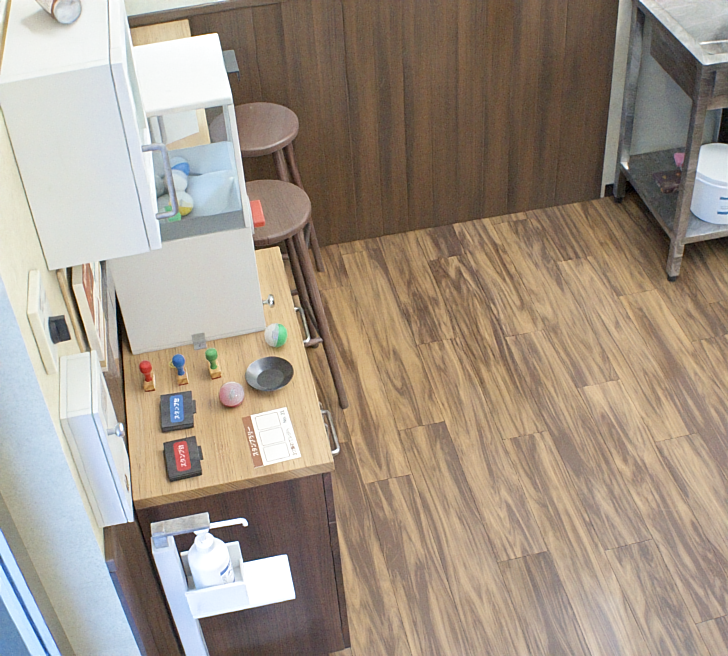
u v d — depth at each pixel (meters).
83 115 1.519
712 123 4.074
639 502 3.051
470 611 2.806
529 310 3.704
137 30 3.275
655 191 3.865
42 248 1.650
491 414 3.343
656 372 3.446
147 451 2.213
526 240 4.003
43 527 1.625
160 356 2.432
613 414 3.316
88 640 1.841
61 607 1.764
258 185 3.081
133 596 1.883
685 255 3.895
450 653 2.713
